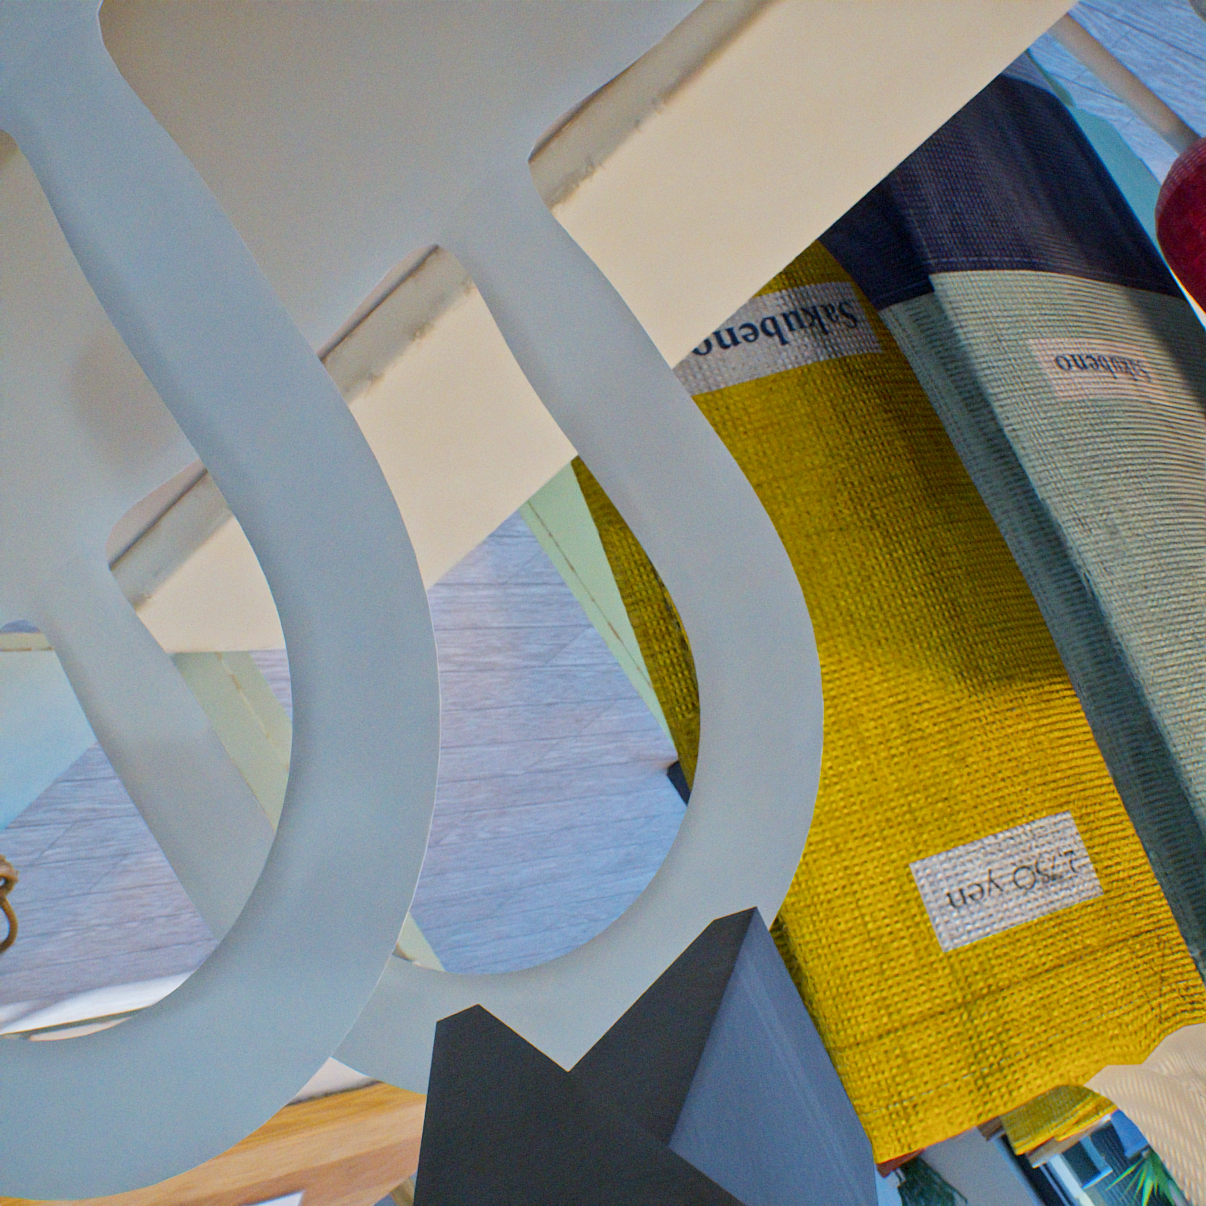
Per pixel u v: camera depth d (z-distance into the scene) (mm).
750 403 853
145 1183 306
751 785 383
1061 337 829
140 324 311
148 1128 306
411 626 295
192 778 420
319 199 415
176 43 427
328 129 415
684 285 636
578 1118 85
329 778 298
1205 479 852
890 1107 802
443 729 4641
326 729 299
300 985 299
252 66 421
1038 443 799
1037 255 846
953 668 842
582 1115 85
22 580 435
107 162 313
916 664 839
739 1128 87
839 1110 98
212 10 424
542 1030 394
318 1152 2762
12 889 3041
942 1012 813
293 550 301
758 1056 91
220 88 423
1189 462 848
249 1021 301
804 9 556
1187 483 837
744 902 382
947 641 844
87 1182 309
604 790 5467
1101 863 840
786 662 381
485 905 5688
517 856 5517
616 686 4960
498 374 621
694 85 558
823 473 851
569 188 568
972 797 832
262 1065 300
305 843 299
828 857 817
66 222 315
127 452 427
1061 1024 818
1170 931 847
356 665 297
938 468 871
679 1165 78
